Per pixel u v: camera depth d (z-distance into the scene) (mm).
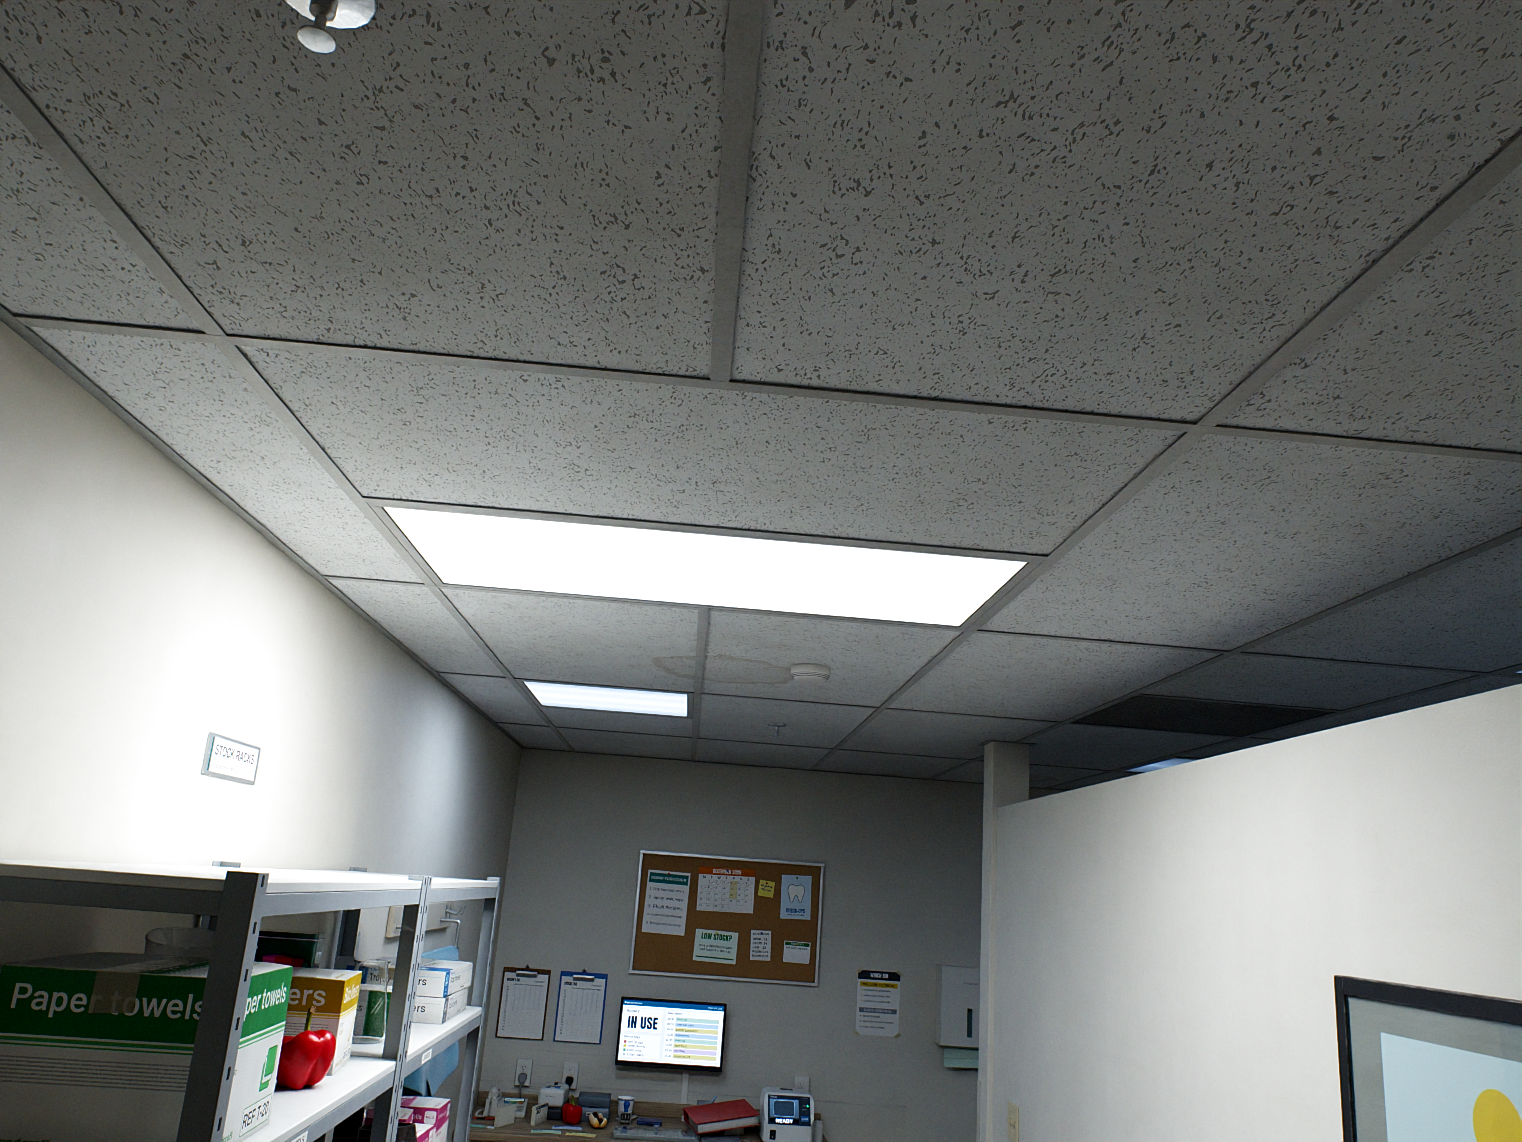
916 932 5746
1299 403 1371
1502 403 1333
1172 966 2671
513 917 5648
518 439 1671
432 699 3814
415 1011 2569
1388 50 813
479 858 4930
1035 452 1579
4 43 911
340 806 2911
